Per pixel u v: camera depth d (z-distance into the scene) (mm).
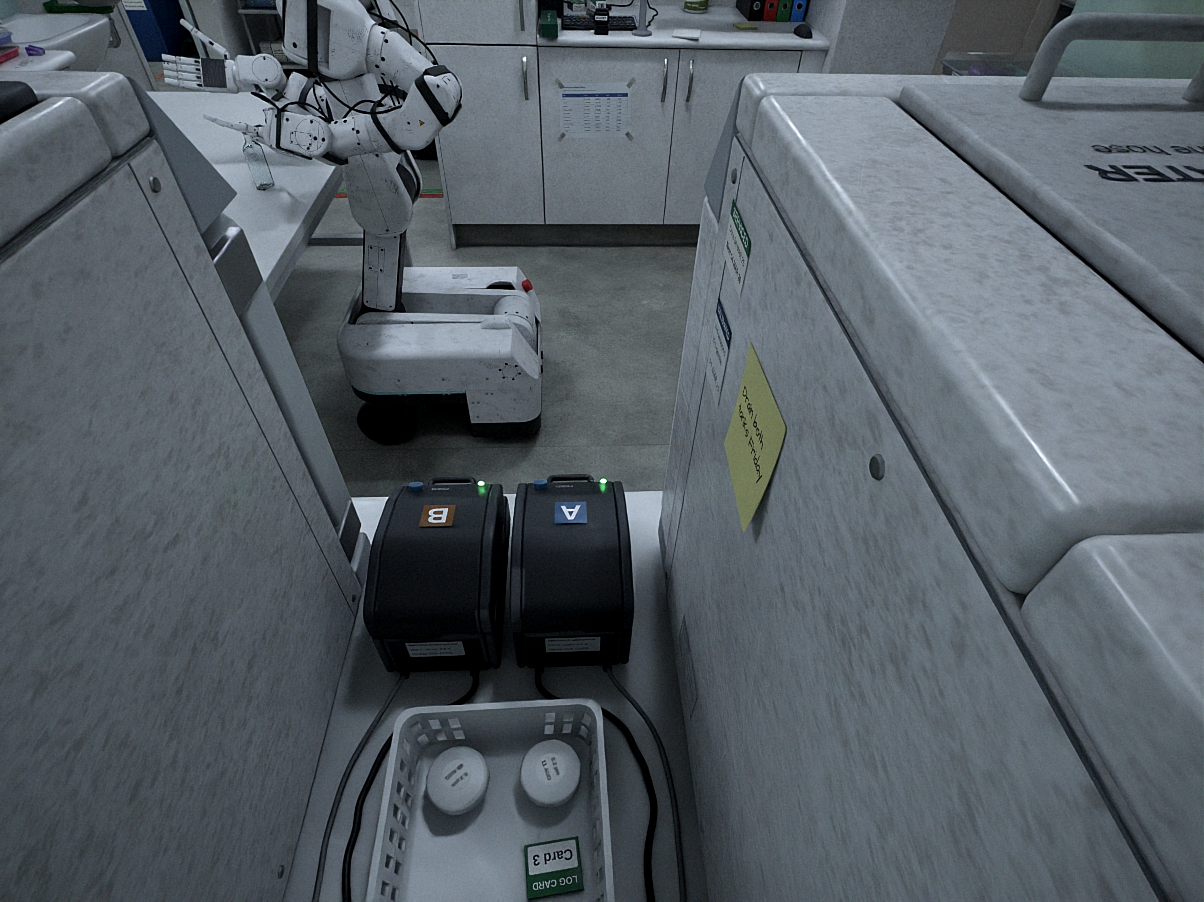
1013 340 160
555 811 519
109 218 292
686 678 529
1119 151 242
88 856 273
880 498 192
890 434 186
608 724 572
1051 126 262
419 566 547
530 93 2545
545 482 629
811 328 244
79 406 272
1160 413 141
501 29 2385
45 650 252
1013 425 138
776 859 299
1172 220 200
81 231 275
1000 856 140
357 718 570
